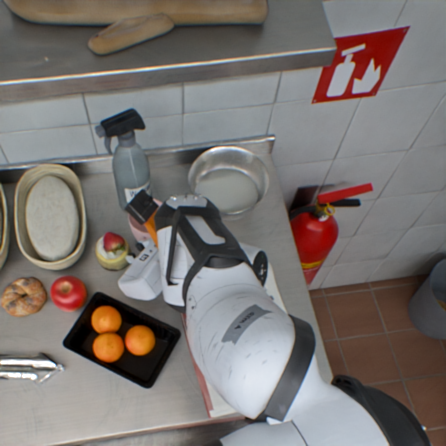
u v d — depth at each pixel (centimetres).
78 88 61.6
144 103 95.1
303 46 62.0
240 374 39.0
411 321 191.4
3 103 90.4
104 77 60.7
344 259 174.9
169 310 97.1
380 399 39.4
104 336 88.7
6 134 97.4
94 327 91.9
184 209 60.3
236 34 62.8
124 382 91.2
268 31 63.0
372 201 141.3
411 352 187.0
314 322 96.2
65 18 61.6
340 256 172.1
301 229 125.5
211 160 104.7
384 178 131.4
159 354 93.3
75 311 96.9
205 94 95.3
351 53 91.5
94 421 88.4
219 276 50.0
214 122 102.6
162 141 105.4
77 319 91.4
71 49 61.6
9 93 60.9
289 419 39.1
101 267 100.8
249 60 61.6
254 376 38.6
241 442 38.8
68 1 61.4
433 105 108.4
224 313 44.2
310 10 64.4
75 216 97.9
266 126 106.1
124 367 92.3
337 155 119.1
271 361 38.4
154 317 96.5
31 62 60.7
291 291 98.8
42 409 89.2
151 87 91.9
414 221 156.4
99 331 91.5
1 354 91.4
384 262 182.7
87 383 91.1
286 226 104.9
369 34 88.5
